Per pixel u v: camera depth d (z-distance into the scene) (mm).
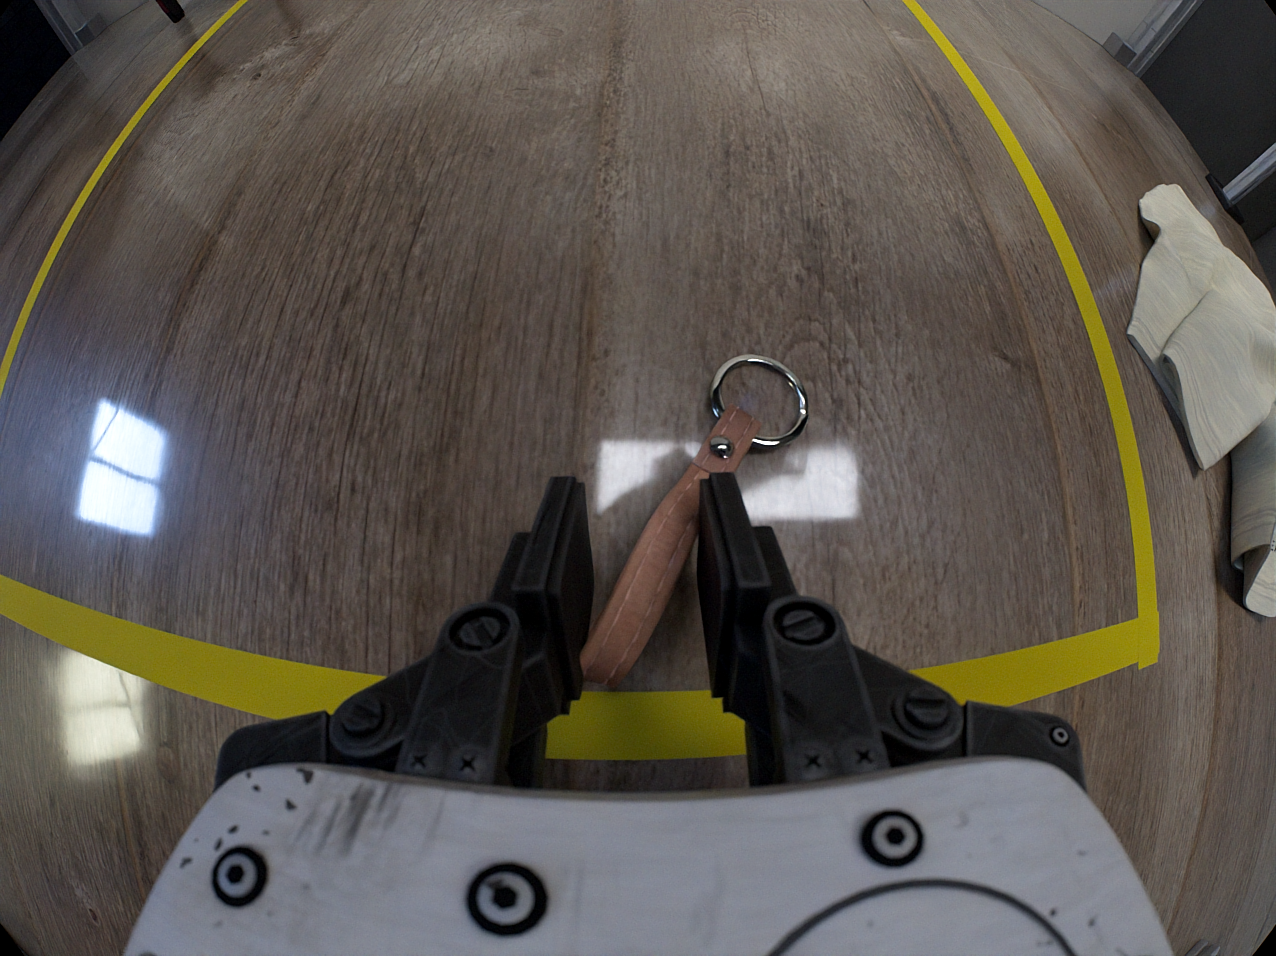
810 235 162
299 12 206
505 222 154
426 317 143
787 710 53
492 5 200
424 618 121
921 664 126
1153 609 135
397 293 145
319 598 120
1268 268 627
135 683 104
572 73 181
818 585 130
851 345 151
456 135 166
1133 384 163
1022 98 226
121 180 160
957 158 188
